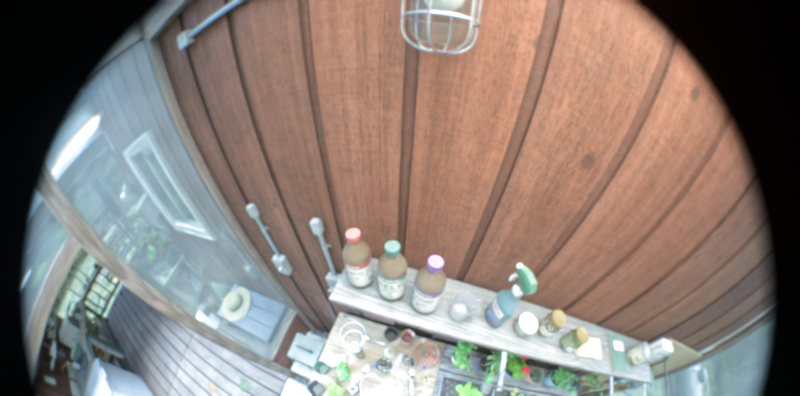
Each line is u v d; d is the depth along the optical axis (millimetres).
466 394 1068
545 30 123
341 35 211
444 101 305
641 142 179
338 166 504
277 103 356
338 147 453
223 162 550
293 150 481
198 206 839
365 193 563
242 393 1717
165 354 1772
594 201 349
